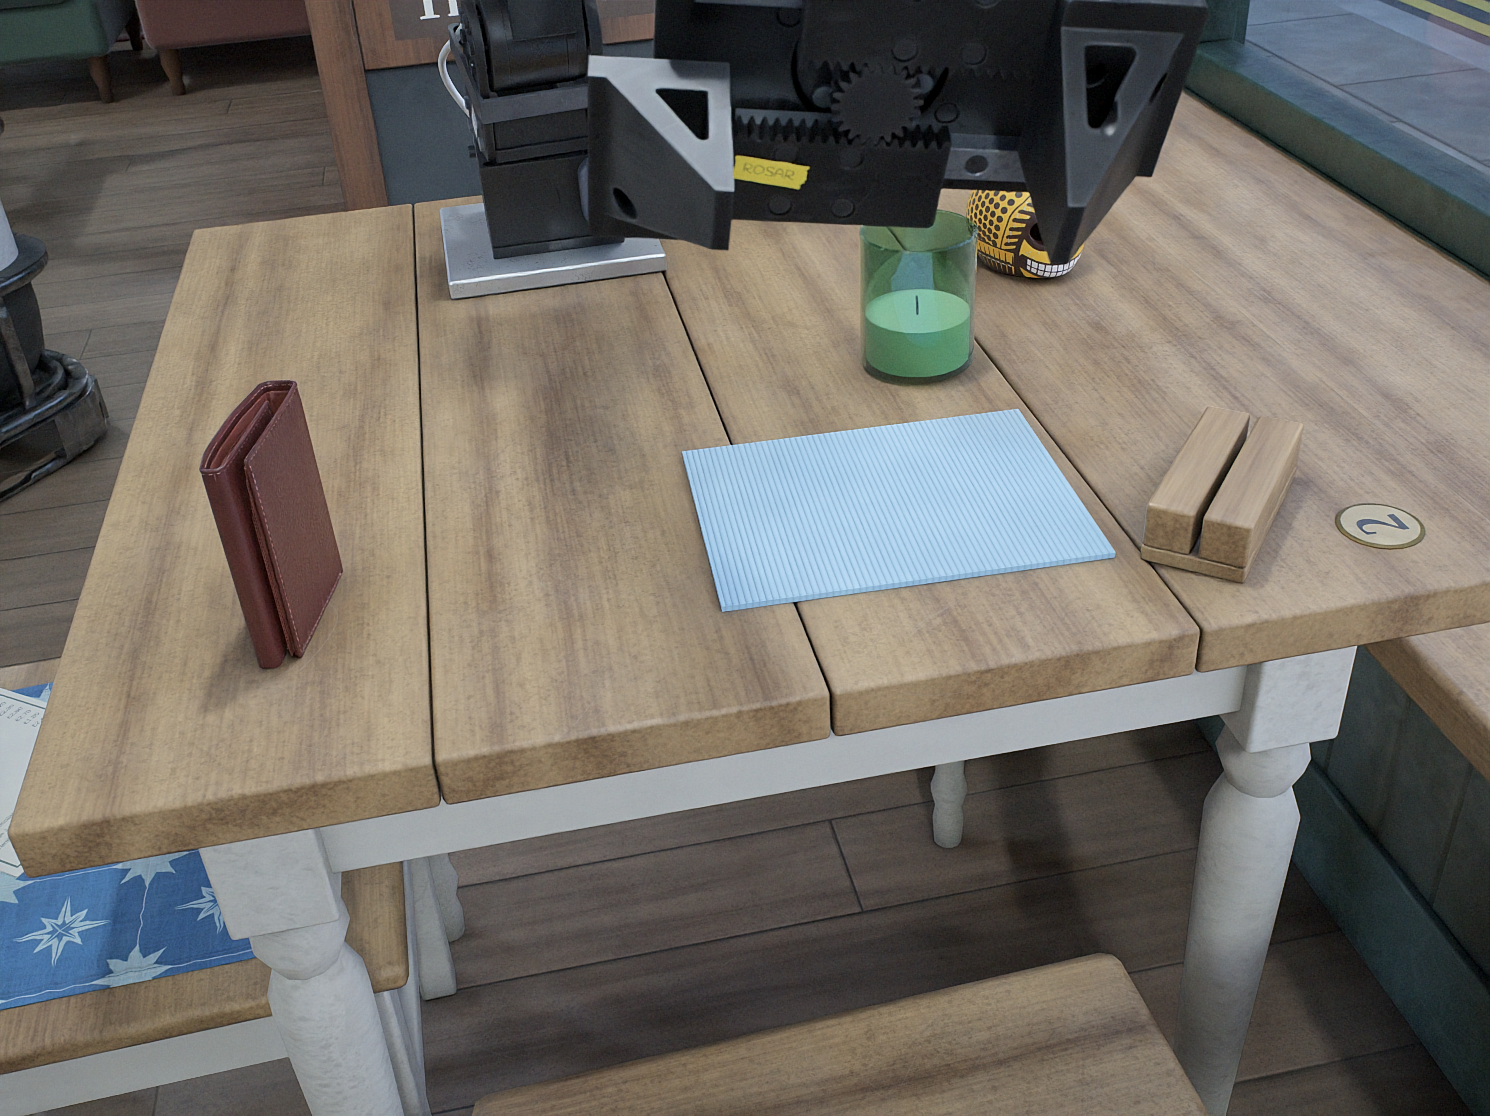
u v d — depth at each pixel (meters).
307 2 1.442
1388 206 1.398
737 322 0.976
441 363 0.949
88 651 0.708
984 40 0.337
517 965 1.497
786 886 1.566
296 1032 0.779
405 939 0.943
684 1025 1.423
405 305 1.030
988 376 0.892
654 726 0.642
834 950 1.490
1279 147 1.573
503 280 1.031
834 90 0.348
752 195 0.368
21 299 2.313
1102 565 0.720
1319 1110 1.308
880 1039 0.851
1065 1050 0.838
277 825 0.630
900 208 0.373
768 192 0.368
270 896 0.721
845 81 0.345
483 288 1.031
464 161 1.527
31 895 0.983
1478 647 0.853
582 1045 1.411
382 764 0.627
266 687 0.676
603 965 1.491
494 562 0.752
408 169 1.520
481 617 0.713
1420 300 1.239
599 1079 0.839
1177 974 1.441
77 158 3.798
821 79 0.365
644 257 1.045
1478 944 1.267
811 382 0.899
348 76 1.473
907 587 0.714
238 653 0.699
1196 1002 0.943
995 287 1.000
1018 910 1.520
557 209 1.047
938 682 0.660
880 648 0.675
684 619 0.702
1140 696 0.783
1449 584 0.692
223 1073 1.407
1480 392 1.103
